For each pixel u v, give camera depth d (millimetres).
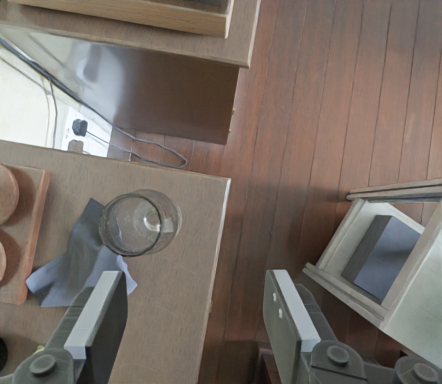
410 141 1235
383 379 74
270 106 1224
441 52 1261
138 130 1202
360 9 1260
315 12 1253
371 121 1234
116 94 793
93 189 472
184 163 1201
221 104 735
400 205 1219
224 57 490
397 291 629
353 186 1217
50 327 458
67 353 71
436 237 613
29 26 484
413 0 1270
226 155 1208
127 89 739
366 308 698
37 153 472
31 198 444
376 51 1252
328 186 1214
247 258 1188
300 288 109
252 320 1175
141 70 610
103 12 459
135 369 459
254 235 1194
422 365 70
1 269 417
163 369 460
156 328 463
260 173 1208
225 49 491
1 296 435
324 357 73
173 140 1204
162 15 442
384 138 1232
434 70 1255
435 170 1231
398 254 955
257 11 498
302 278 1190
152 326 463
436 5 1272
